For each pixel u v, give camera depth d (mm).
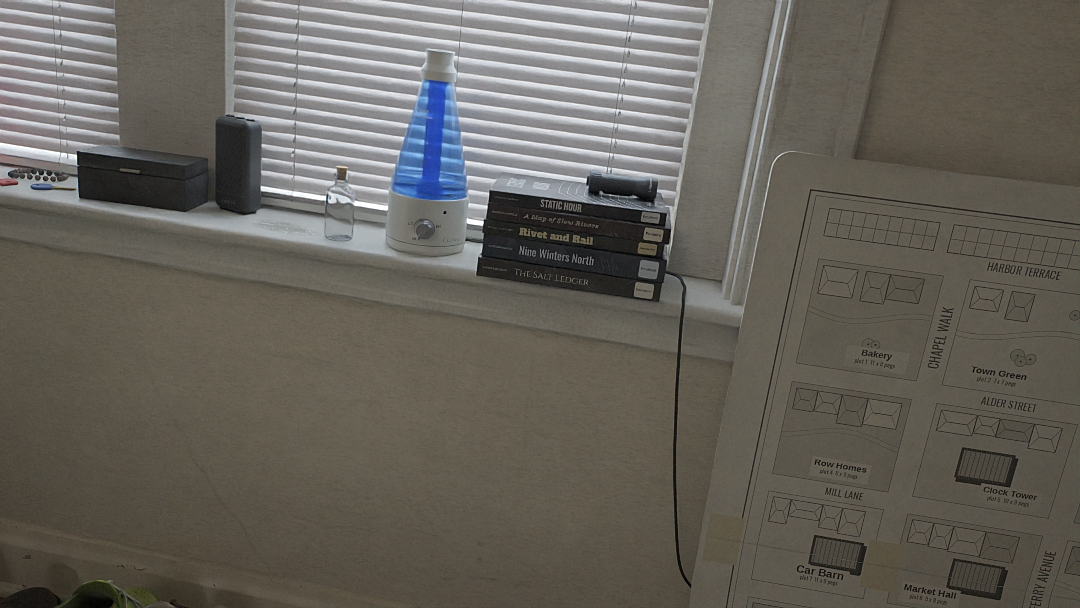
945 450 1112
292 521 1379
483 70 1228
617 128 1222
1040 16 1000
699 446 1222
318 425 1321
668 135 1212
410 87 1254
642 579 1298
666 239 1086
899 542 1151
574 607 1333
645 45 1180
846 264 1065
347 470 1335
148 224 1217
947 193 1031
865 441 1121
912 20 1024
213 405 1344
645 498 1260
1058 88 1018
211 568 1419
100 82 1337
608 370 1214
